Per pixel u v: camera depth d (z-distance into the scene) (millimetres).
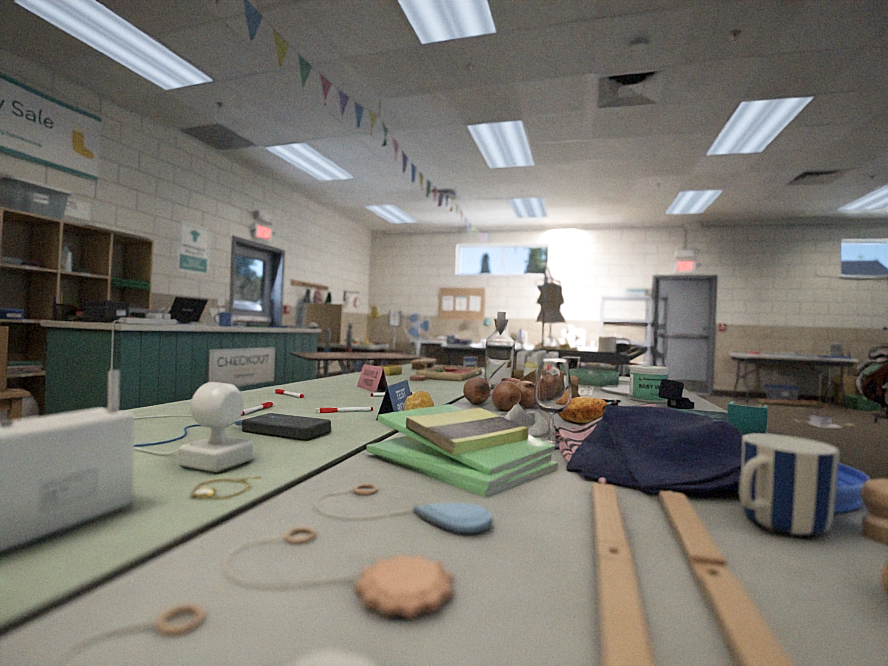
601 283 7862
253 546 382
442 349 8704
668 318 7677
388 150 5001
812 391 6901
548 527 445
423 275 8840
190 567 342
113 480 426
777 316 7059
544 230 8138
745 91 3467
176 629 265
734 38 2794
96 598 295
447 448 582
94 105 3849
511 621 295
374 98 3858
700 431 591
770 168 5006
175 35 3033
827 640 278
